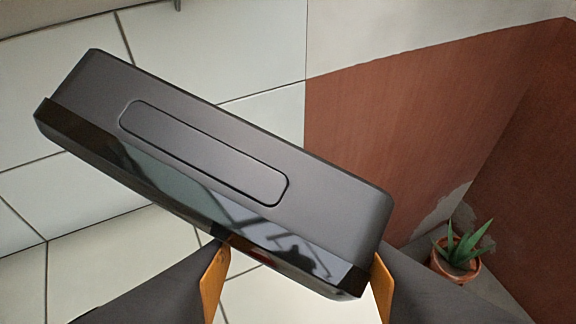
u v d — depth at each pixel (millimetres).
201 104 117
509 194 1039
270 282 413
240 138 113
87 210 448
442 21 526
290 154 112
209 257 106
